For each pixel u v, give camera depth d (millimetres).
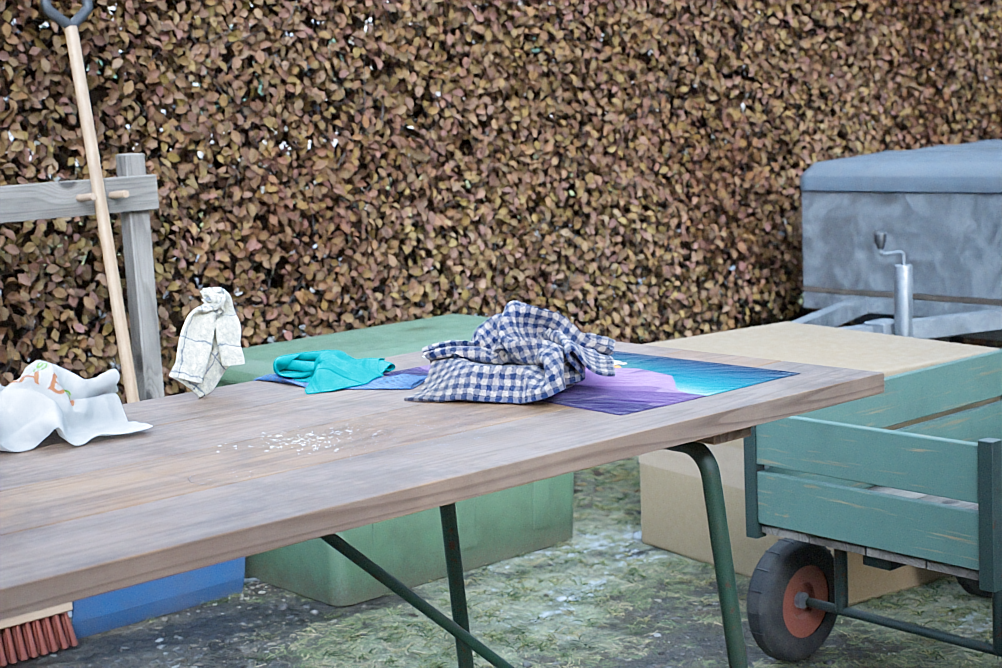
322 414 2112
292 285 4429
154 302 3908
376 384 2295
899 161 5117
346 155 4653
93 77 4052
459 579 2584
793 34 5896
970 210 4894
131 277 3887
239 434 2012
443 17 4799
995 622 2948
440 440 1918
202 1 4521
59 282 4522
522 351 2141
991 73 6575
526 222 5075
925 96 6290
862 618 3173
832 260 5296
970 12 6811
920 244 5040
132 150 4449
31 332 4071
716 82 5602
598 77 5152
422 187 4795
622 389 2172
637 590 3798
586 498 4653
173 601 3814
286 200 4466
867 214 5171
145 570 1505
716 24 5563
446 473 1751
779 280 5776
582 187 5152
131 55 4147
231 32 4335
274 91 4440
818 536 3045
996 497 2744
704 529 3973
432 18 4962
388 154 4771
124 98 4217
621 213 5448
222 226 4330
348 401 2192
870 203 5157
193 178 4260
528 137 4995
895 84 6220
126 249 3887
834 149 6033
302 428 2030
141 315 3889
